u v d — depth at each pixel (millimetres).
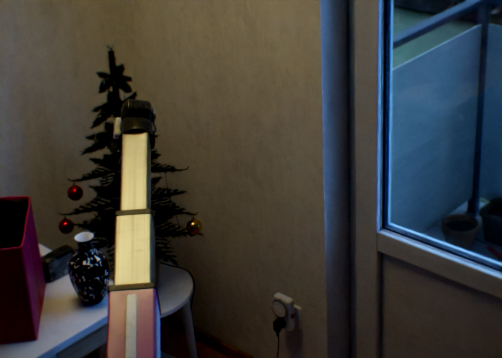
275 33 2907
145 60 3374
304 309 3285
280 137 3057
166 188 3281
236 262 3444
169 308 3229
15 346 2538
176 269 3440
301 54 2866
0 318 2514
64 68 3224
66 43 3202
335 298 3230
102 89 2977
